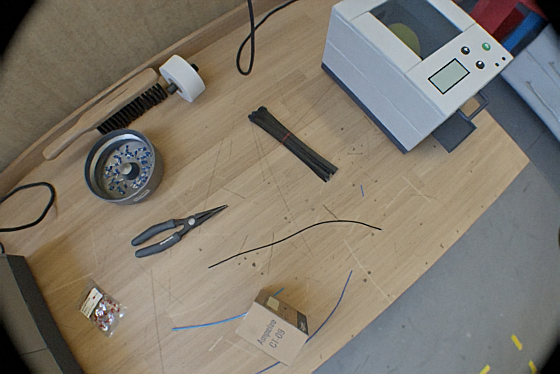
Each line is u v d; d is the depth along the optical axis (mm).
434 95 402
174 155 562
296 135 574
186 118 583
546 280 1302
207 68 614
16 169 515
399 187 547
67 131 498
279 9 655
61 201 536
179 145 567
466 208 537
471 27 440
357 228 527
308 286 500
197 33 580
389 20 596
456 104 399
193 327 478
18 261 469
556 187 1434
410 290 1300
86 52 471
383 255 515
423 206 538
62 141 492
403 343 1239
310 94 598
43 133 537
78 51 458
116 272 503
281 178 551
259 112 559
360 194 543
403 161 561
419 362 1216
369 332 1253
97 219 528
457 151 568
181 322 483
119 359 464
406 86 428
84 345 467
